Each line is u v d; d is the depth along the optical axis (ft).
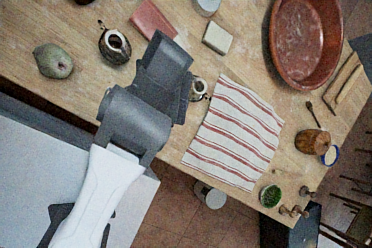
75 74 1.672
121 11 1.666
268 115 2.488
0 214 1.921
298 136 2.822
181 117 1.314
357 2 5.861
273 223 6.198
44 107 3.674
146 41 1.811
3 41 1.430
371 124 7.923
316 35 2.482
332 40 2.462
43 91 1.618
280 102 2.615
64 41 1.576
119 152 0.780
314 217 5.906
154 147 0.777
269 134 2.593
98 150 0.726
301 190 3.223
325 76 2.499
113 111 0.676
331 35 2.447
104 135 0.704
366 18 6.191
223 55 2.098
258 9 2.132
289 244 5.797
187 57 0.790
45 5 1.464
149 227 5.317
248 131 2.391
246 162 2.501
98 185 0.793
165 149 2.192
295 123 2.823
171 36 1.837
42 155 1.926
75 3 1.531
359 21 6.111
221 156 2.369
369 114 7.682
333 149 3.159
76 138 3.648
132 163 0.787
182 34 1.913
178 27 1.879
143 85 0.797
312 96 2.804
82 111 1.775
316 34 2.478
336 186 8.158
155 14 1.733
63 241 0.878
